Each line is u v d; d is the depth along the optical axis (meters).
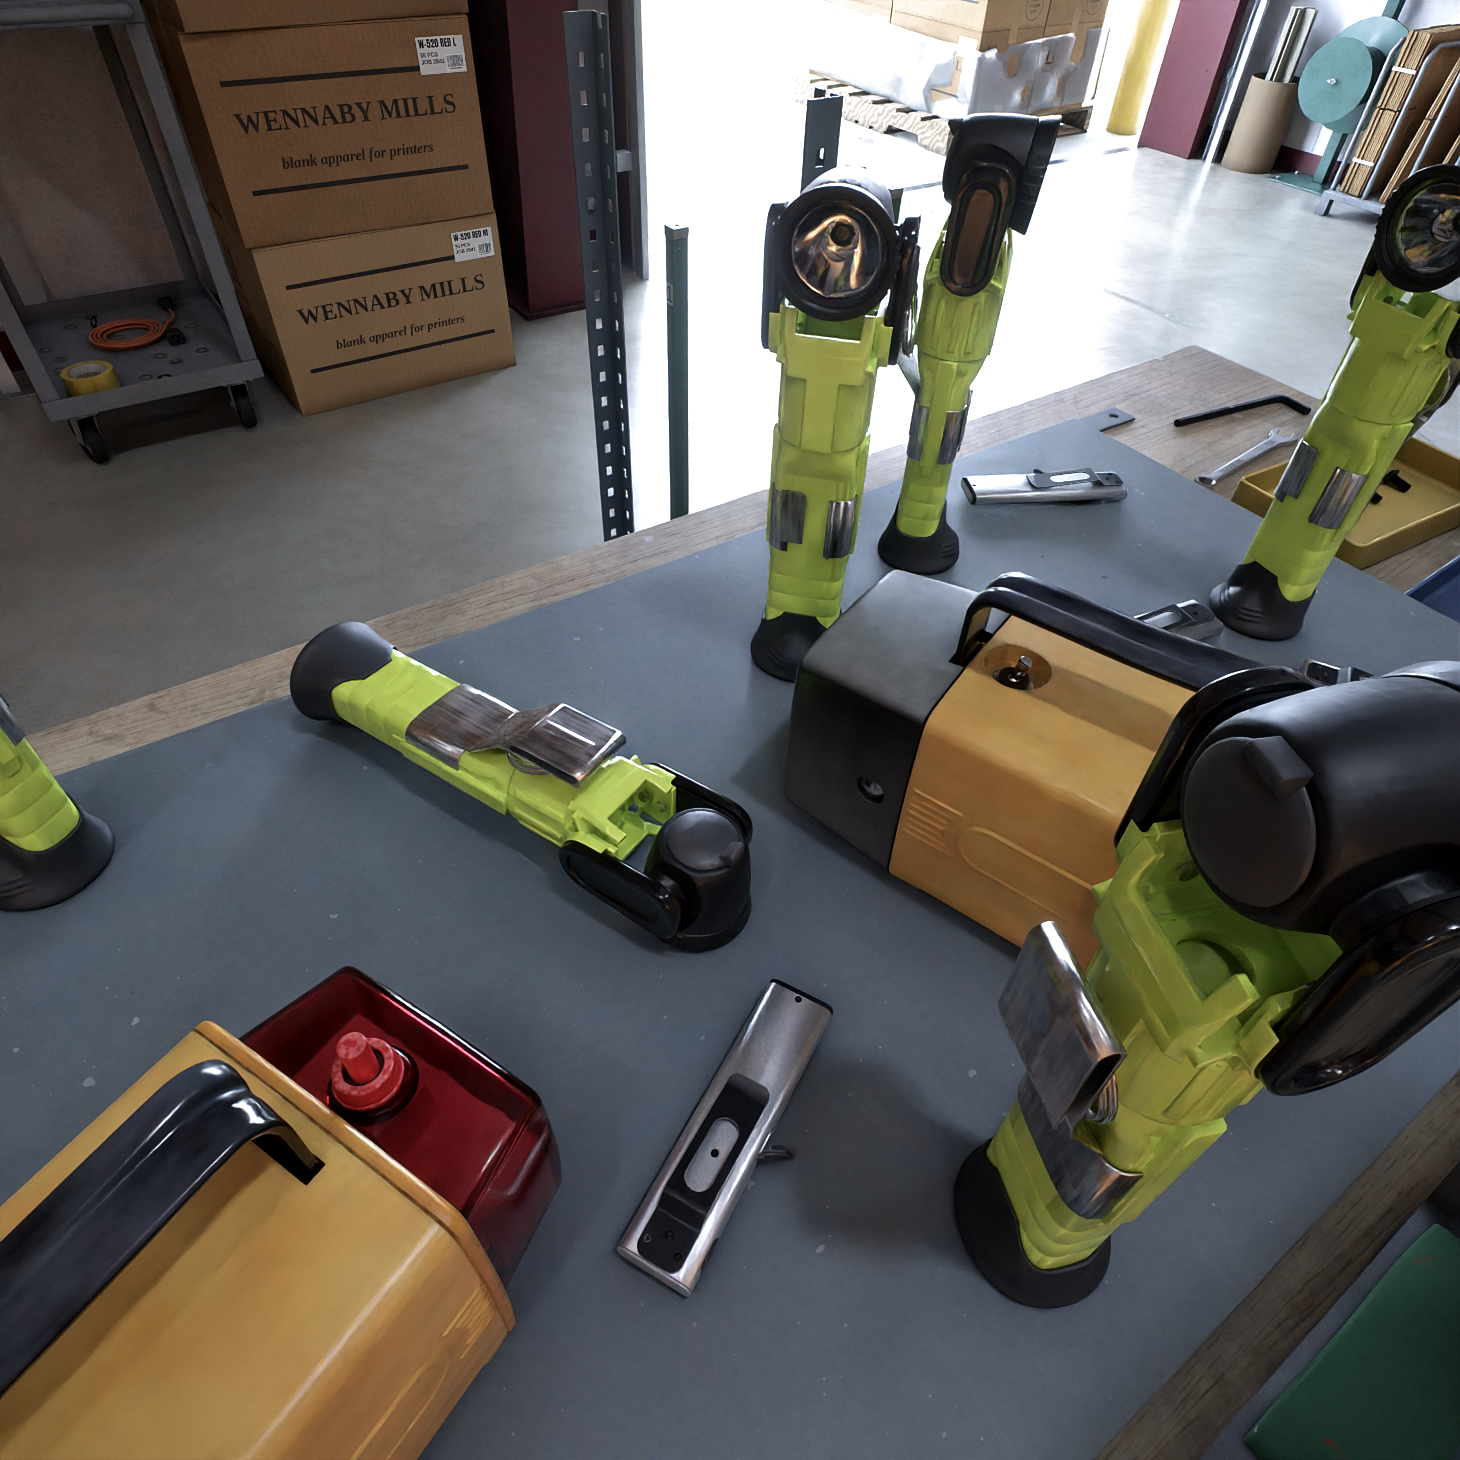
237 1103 0.204
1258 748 0.148
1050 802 0.332
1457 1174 0.927
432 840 0.421
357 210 2.239
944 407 0.505
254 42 1.949
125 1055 0.346
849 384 0.392
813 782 0.412
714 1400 0.278
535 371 2.687
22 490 2.160
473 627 0.627
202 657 1.779
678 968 0.380
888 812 0.388
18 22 1.633
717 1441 0.271
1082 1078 0.187
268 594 1.921
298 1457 0.197
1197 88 4.411
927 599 0.401
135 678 1.732
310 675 0.435
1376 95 3.719
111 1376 0.195
